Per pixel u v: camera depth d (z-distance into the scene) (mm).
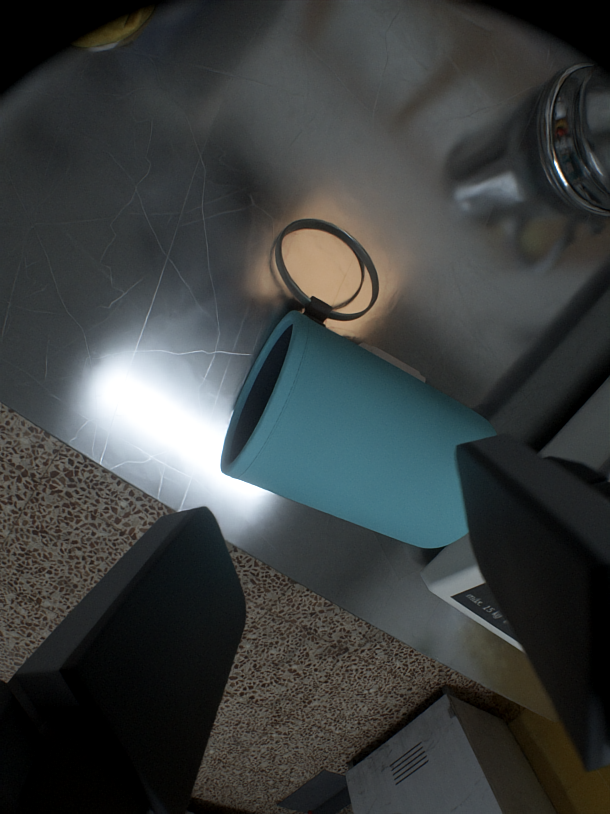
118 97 171
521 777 1461
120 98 172
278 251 185
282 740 1686
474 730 1533
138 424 234
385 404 173
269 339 212
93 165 181
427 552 303
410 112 194
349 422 166
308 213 206
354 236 214
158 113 177
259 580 1341
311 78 182
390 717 1736
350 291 225
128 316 211
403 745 1632
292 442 162
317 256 215
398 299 230
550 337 254
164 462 245
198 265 208
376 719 1726
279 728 1650
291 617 1422
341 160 199
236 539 273
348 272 221
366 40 177
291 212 205
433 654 349
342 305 227
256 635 1430
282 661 1498
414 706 1733
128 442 237
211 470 252
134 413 231
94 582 1248
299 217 206
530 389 265
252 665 1483
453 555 280
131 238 197
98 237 195
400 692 1677
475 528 61
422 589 317
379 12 172
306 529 279
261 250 210
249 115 184
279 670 1514
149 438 238
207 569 60
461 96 193
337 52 178
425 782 1460
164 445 241
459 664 360
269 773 1773
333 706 1645
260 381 226
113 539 1202
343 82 184
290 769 1783
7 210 181
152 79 171
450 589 276
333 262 218
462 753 1427
